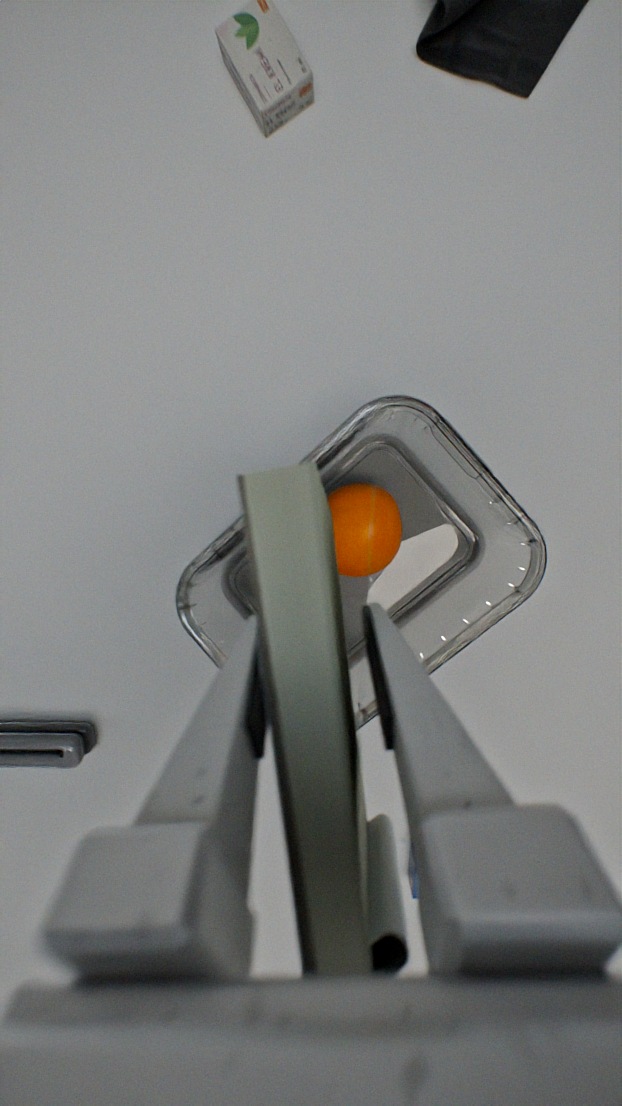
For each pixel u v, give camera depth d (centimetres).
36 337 28.1
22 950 33.3
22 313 28.1
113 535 29.0
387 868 8.8
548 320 24.7
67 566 29.6
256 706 7.5
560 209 24.0
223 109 25.4
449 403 25.7
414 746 5.8
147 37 25.5
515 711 27.2
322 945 7.1
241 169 25.6
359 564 21.8
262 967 31.1
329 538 10.7
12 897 32.9
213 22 25.0
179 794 5.6
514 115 23.8
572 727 26.9
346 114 24.7
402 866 29.1
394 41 24.1
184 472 28.0
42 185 27.1
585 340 24.5
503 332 25.0
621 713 26.5
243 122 25.4
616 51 22.9
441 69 23.9
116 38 25.7
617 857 27.4
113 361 27.7
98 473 28.6
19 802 32.0
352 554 21.4
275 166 25.4
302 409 26.7
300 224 25.6
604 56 23.0
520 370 25.1
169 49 25.4
